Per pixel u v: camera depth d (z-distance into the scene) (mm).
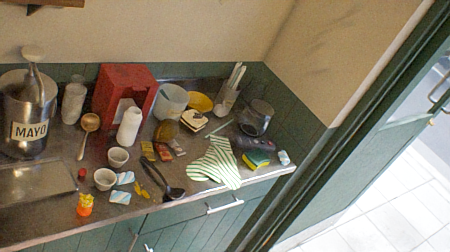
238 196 1497
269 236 2013
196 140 1406
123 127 1208
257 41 1626
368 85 1456
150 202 1121
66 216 981
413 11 1244
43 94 888
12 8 980
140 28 1250
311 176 1733
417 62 1417
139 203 1102
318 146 1620
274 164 1484
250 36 1578
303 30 1565
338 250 2612
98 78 1237
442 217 3431
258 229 1997
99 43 1203
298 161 1664
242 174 1369
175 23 1315
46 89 987
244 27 1520
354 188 2279
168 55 1403
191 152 1348
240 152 1456
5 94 923
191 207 1333
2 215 914
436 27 1298
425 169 3973
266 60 1728
